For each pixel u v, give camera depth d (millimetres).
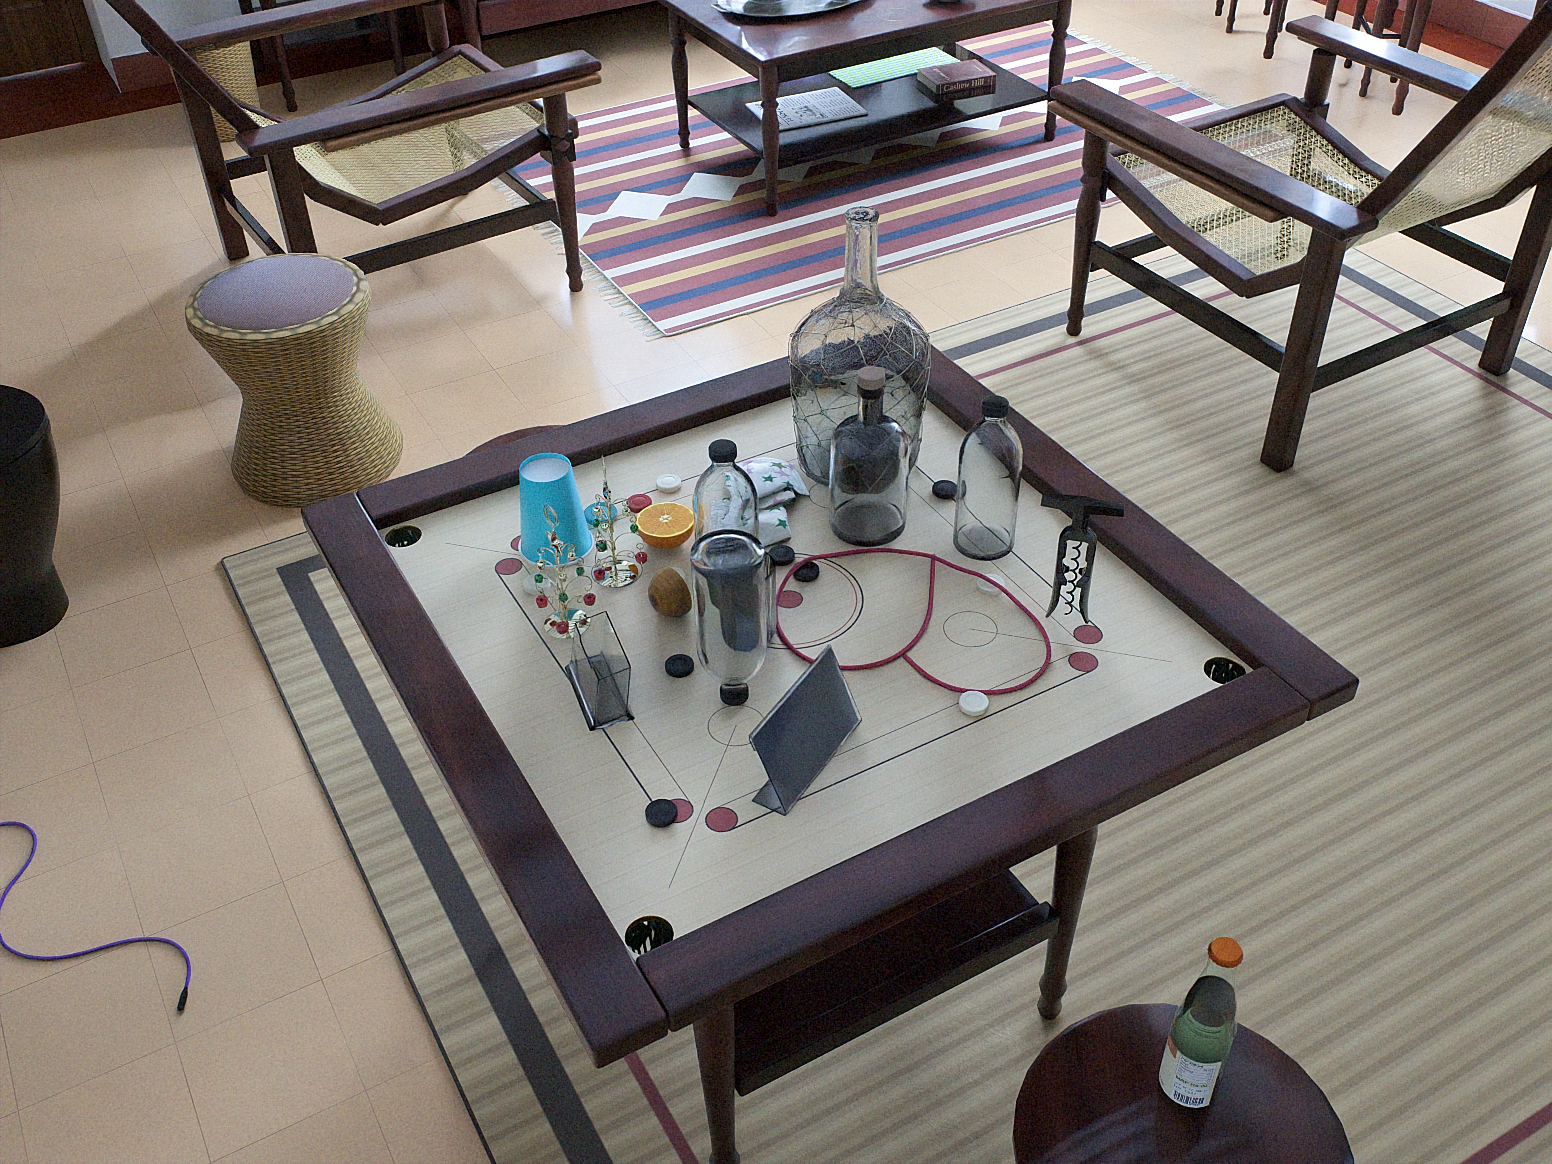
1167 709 1564
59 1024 2070
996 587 1709
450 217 3977
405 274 3736
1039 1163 1412
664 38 4978
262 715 2533
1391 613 2674
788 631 1669
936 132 4333
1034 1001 2063
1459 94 3090
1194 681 1596
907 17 3839
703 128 4385
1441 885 2205
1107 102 3060
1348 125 4335
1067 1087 1472
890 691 1592
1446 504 2919
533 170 4181
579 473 1911
